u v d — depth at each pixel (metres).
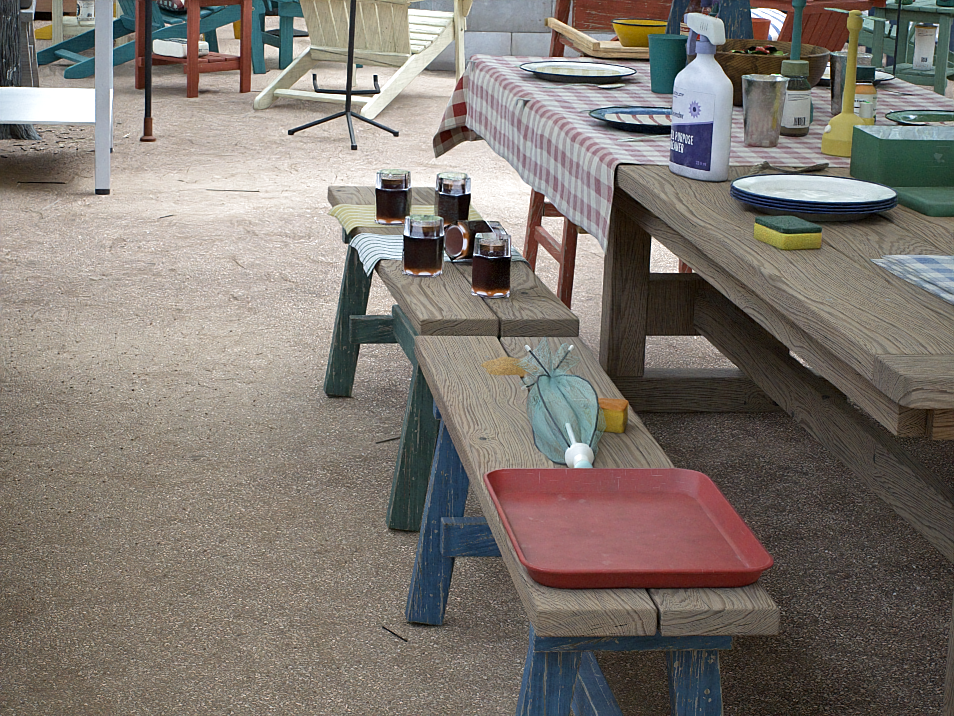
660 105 4.787
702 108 3.860
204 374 5.505
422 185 8.166
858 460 4.172
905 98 5.052
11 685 3.610
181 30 10.749
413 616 3.921
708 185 3.852
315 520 4.464
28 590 4.026
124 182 7.990
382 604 4.027
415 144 9.068
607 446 3.388
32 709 3.522
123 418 5.107
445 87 10.769
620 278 5.229
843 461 4.253
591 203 4.180
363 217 5.052
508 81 5.047
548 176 4.536
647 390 5.303
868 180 3.909
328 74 11.064
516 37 11.393
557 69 5.200
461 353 3.899
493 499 3.018
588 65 5.260
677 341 6.021
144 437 4.970
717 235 3.425
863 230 3.512
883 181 3.865
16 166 8.218
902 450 4.033
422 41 10.125
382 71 11.258
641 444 3.405
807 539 4.469
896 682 3.767
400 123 9.599
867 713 3.635
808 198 3.655
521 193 8.087
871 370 2.749
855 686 3.743
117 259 6.744
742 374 5.356
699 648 2.890
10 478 4.649
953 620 3.195
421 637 3.880
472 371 3.784
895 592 4.192
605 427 3.325
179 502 4.540
